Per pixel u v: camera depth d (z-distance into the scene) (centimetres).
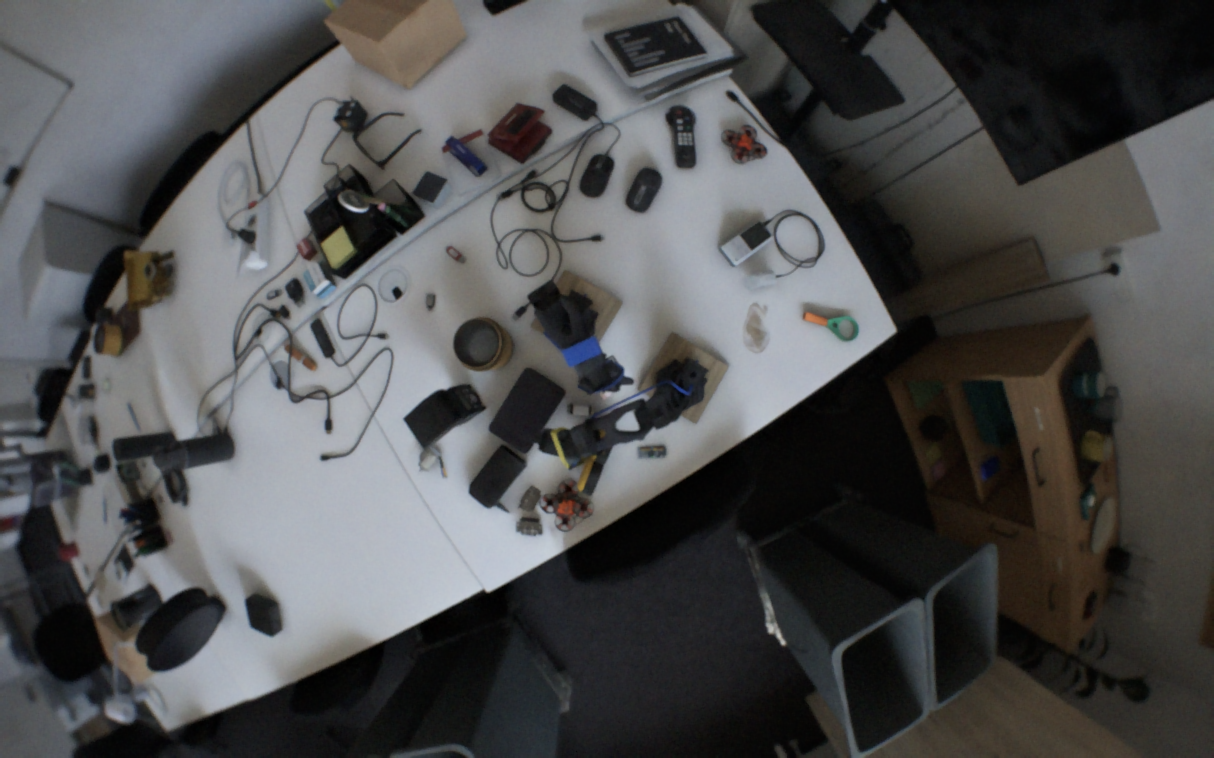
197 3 68.4
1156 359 57.9
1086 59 27.7
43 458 71.1
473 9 84.3
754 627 170.5
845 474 169.3
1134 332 64.1
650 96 85.2
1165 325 51.5
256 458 89.1
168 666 62.0
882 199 143.7
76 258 86.7
